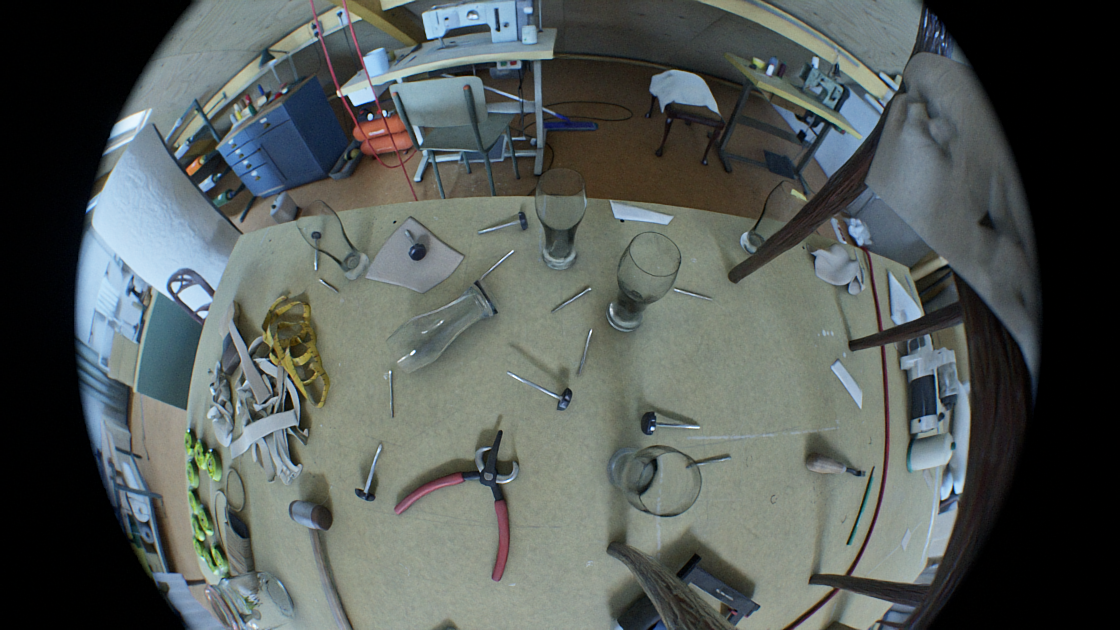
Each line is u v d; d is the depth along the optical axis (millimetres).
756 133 2102
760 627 218
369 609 239
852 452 332
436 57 969
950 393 210
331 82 2184
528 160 1745
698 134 1969
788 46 1205
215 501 245
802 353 412
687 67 2546
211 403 340
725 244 497
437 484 326
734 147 1938
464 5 806
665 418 378
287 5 464
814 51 921
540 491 340
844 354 409
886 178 95
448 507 326
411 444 358
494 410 381
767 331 429
